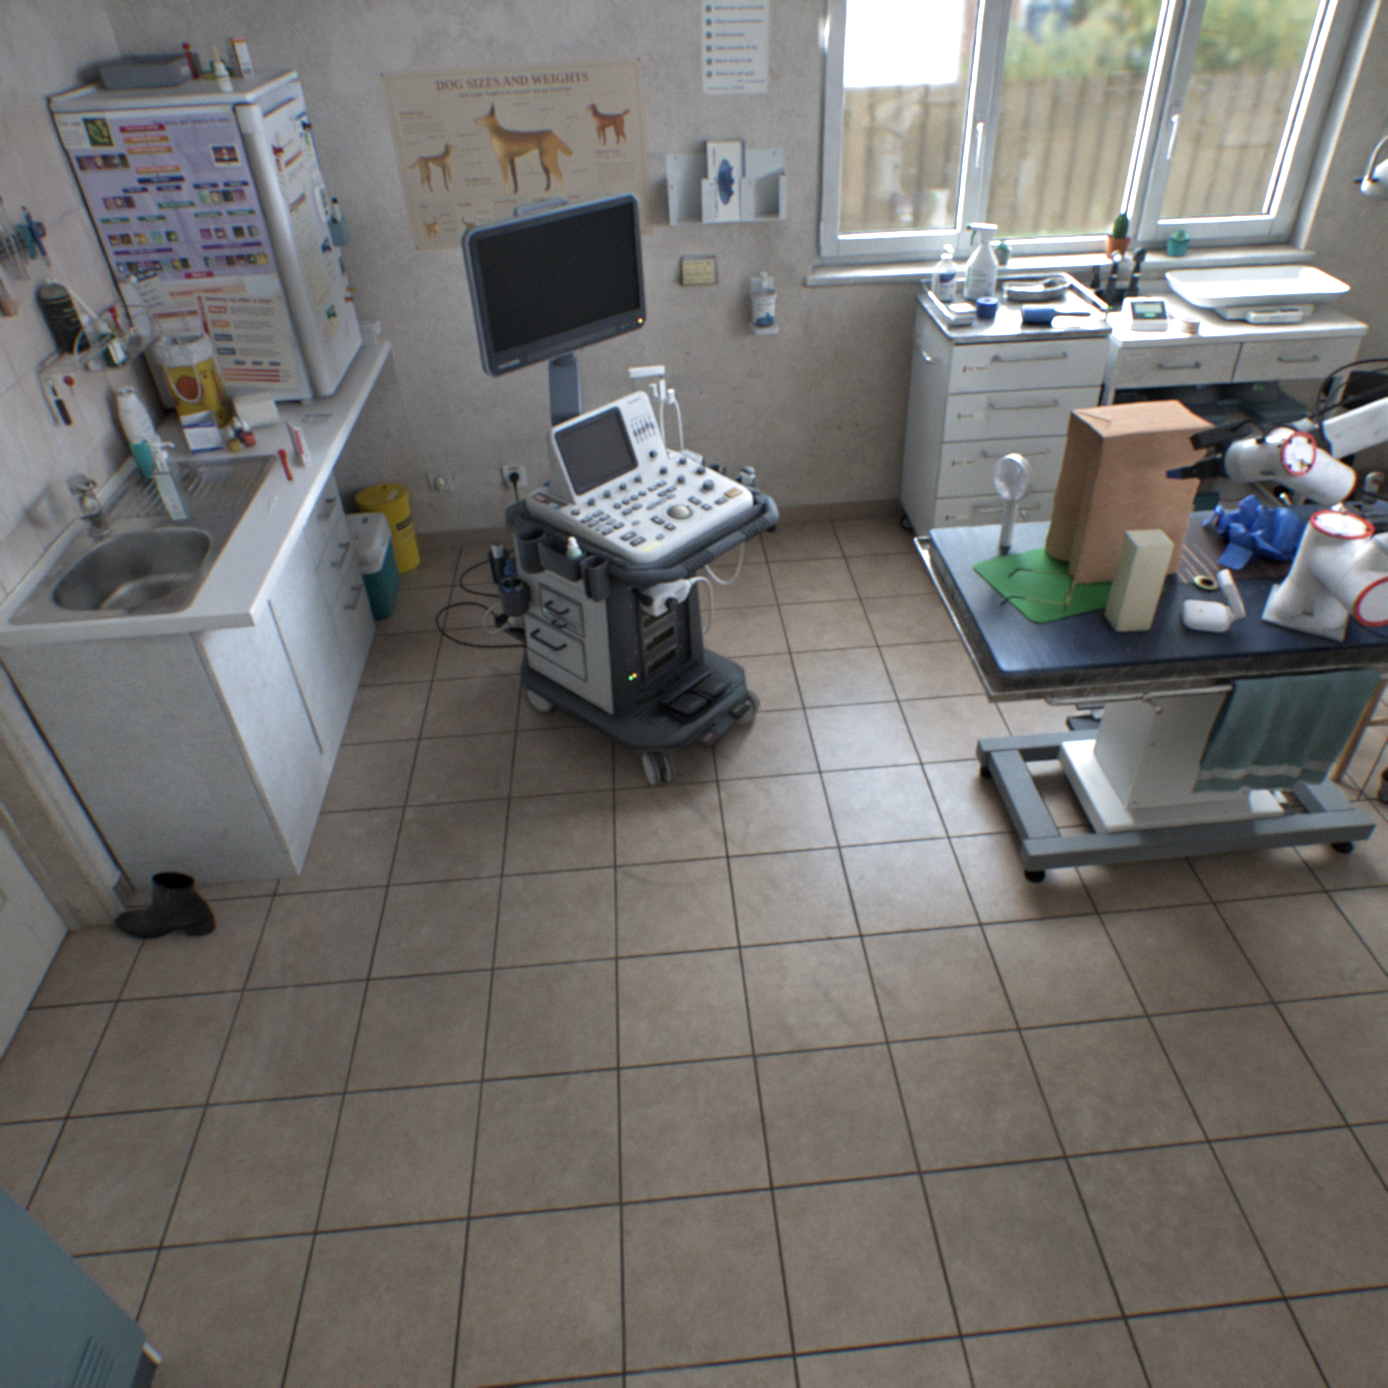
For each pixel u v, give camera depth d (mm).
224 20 2925
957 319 3240
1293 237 3665
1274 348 3348
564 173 3260
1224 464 1930
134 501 2601
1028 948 2440
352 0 2924
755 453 3934
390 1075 2223
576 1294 1857
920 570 3815
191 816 2526
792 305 3592
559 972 2428
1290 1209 1934
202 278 2815
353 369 3311
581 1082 2198
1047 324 3244
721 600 3693
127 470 2754
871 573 3808
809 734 3092
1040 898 2559
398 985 2411
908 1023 2288
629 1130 2107
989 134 3383
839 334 3672
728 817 2821
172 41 2945
